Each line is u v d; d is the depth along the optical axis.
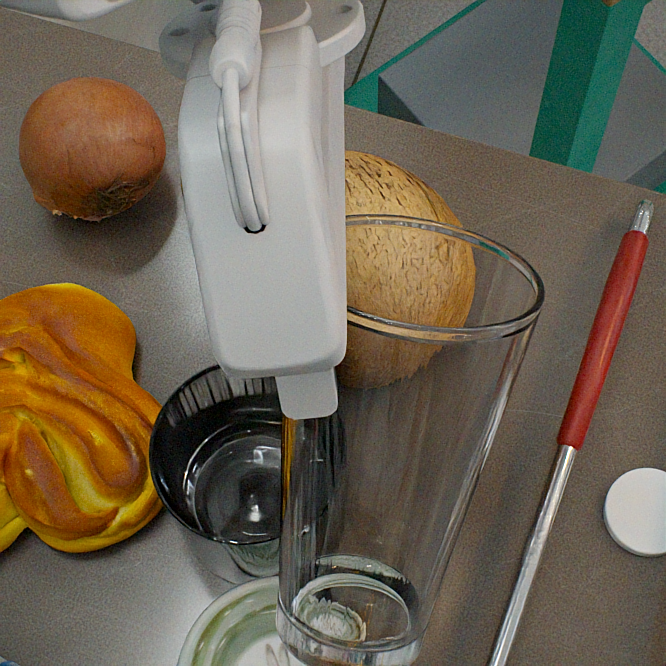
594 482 0.708
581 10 0.946
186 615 0.692
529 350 0.734
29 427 0.685
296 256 0.364
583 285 0.746
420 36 1.862
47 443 0.689
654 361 0.730
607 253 0.752
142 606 0.695
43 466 0.672
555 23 1.570
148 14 1.310
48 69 0.804
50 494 0.669
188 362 0.739
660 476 0.701
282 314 0.372
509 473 0.711
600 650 0.679
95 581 0.700
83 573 0.701
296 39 0.393
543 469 0.712
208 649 0.673
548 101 1.070
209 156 0.357
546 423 0.720
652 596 0.687
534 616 0.686
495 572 0.694
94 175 0.712
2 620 0.695
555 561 0.695
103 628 0.691
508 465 0.713
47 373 0.689
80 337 0.701
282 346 0.377
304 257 0.364
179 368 0.738
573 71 1.007
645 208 0.724
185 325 0.746
